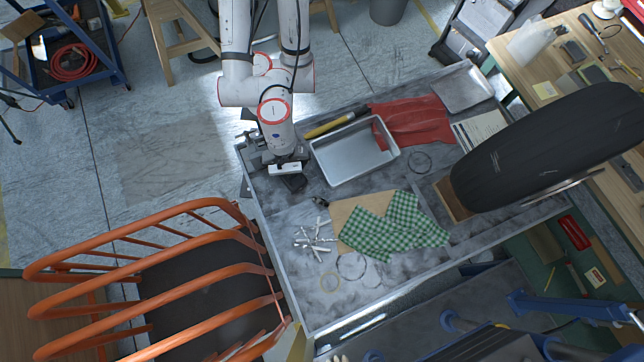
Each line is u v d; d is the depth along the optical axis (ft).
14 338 3.332
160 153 6.092
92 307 3.908
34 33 5.866
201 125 6.329
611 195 3.053
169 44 6.965
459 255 3.061
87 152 6.040
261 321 5.155
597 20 3.816
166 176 5.941
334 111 3.546
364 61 7.020
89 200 5.731
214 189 5.894
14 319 3.414
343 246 3.031
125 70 6.693
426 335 3.857
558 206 3.271
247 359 2.882
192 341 5.019
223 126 6.341
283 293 5.314
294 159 2.862
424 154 3.411
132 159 6.028
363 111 3.485
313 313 2.835
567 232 5.090
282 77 2.516
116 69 5.809
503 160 2.094
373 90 6.772
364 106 3.529
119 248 5.470
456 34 6.225
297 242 3.041
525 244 5.048
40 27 6.179
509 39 3.661
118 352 4.944
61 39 6.103
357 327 5.200
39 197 5.713
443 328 3.863
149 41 6.971
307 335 2.774
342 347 3.776
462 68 3.718
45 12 6.183
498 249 5.727
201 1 7.417
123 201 5.749
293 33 2.979
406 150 3.418
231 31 2.398
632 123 1.860
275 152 2.623
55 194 5.743
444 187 3.063
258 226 5.683
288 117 2.306
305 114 6.508
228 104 2.535
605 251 5.051
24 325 3.497
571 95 1.977
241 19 2.411
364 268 2.985
